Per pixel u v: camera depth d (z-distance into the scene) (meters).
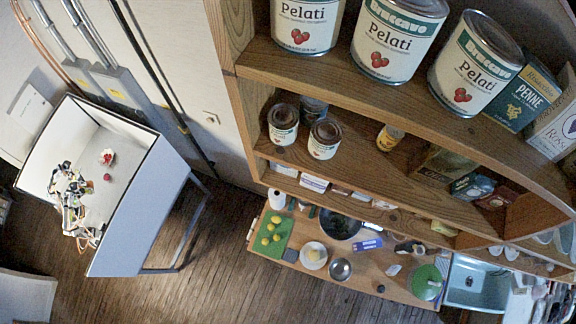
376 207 1.106
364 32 0.402
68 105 1.711
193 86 1.213
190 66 1.058
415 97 0.453
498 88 0.338
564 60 0.288
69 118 1.772
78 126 1.911
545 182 0.376
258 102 0.736
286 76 0.466
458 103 0.412
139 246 1.584
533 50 0.360
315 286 2.437
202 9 0.723
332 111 0.925
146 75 1.276
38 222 2.591
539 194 0.396
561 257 0.632
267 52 0.494
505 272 1.635
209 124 1.579
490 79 0.325
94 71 1.274
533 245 0.687
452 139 0.417
